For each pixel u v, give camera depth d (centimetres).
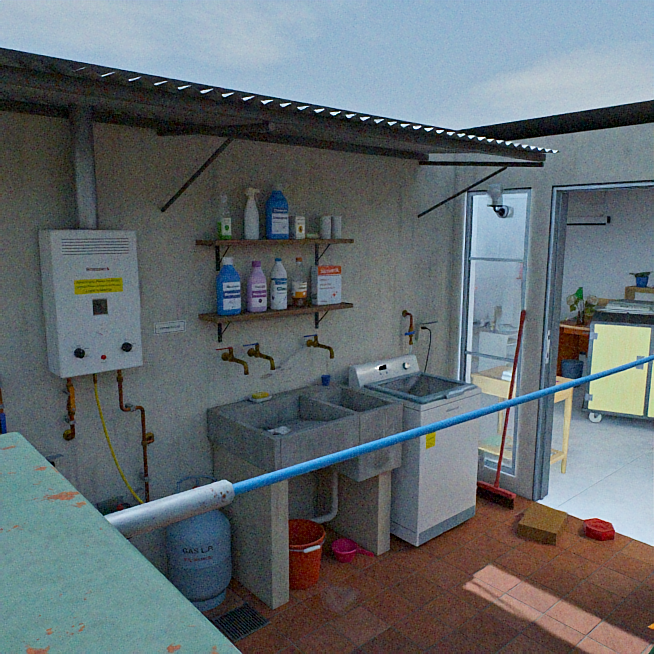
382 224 371.8
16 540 13.5
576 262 858.1
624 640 259.4
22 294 239.6
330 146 329.4
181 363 291.1
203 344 297.9
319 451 278.0
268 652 251.8
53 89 159.2
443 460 335.7
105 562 12.6
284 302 310.3
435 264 411.6
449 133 258.1
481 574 309.0
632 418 564.8
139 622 10.7
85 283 237.9
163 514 18.2
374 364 363.3
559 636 261.9
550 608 281.7
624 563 319.3
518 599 288.1
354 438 292.7
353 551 317.5
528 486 395.0
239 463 288.4
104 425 260.5
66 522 14.3
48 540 13.5
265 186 310.3
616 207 807.1
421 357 414.5
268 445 263.3
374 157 359.7
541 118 365.5
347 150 338.1
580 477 430.0
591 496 399.4
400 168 376.0
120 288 247.7
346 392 343.6
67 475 261.1
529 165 327.9
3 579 12.0
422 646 255.6
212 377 303.9
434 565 317.2
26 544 13.3
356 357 371.6
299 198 326.1
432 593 292.8
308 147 325.7
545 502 390.5
